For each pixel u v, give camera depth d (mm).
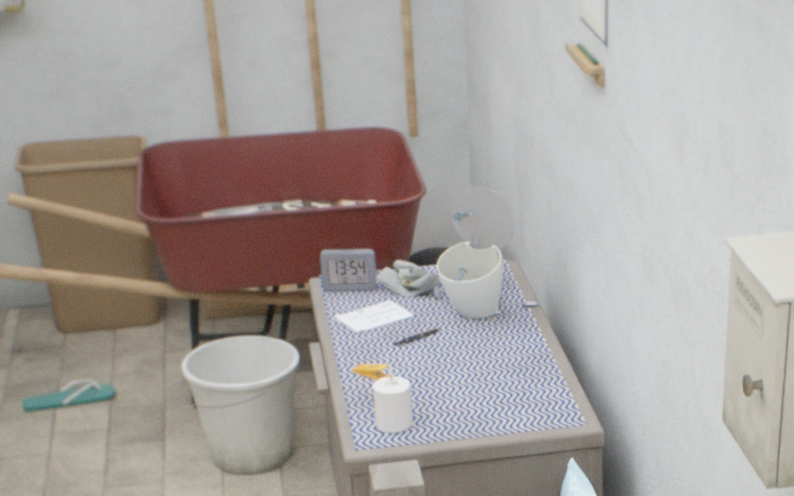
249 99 4825
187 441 4215
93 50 4647
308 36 4701
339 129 4619
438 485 3133
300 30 4755
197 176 4570
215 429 3984
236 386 3874
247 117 4852
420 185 4209
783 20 2092
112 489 3993
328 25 4767
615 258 3214
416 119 4893
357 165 4663
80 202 4602
